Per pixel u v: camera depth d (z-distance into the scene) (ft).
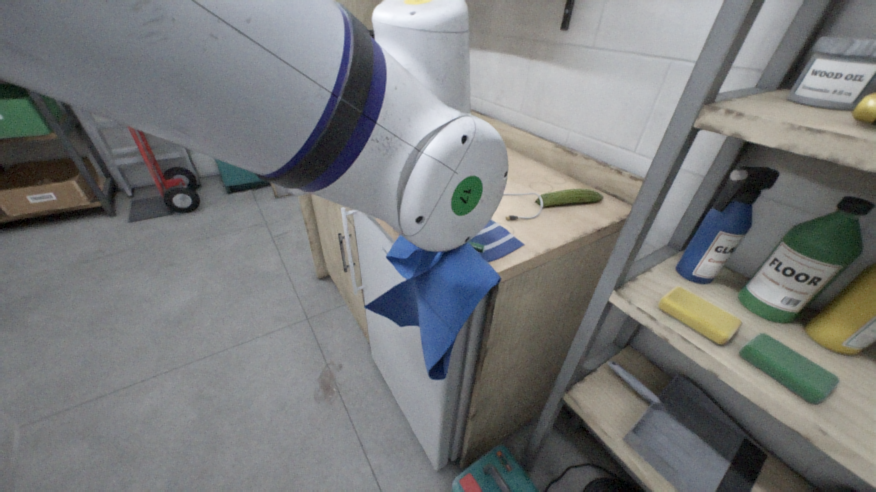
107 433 3.937
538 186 3.039
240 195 8.623
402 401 3.981
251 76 0.424
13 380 4.399
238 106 0.438
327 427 4.103
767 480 2.394
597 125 2.942
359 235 3.412
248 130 0.468
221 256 6.618
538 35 3.169
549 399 3.068
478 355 2.706
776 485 2.372
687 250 2.245
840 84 1.458
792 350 1.719
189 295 5.740
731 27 1.341
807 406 1.567
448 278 1.915
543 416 3.229
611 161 2.932
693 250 2.188
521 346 2.851
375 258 3.179
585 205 2.786
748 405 2.603
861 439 1.457
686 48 2.270
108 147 7.764
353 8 4.304
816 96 1.520
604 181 2.971
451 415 3.045
